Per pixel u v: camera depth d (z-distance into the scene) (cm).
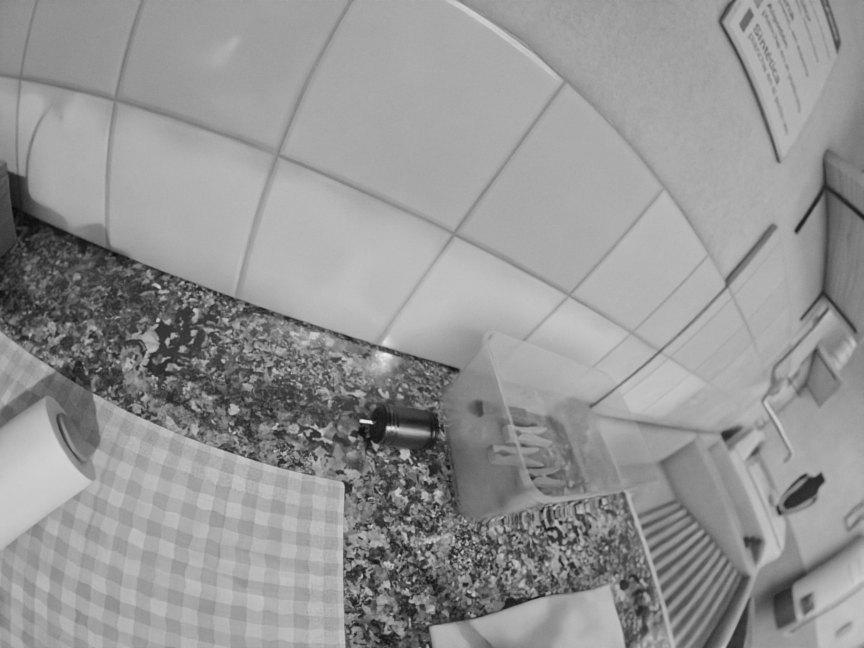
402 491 23.9
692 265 31.9
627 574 26.5
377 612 15.5
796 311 49.1
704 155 23.3
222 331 25.0
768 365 64.0
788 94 16.2
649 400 55.0
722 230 29.9
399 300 30.4
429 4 14.7
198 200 21.0
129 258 23.1
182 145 17.9
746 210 28.0
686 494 74.1
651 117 21.0
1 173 9.3
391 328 32.7
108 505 10.9
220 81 15.7
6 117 8.8
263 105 17.6
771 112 18.3
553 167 23.1
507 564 22.7
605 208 25.9
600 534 30.0
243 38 14.2
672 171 24.6
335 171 21.6
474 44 16.7
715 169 24.3
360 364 31.4
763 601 82.0
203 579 11.7
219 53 14.4
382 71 17.4
